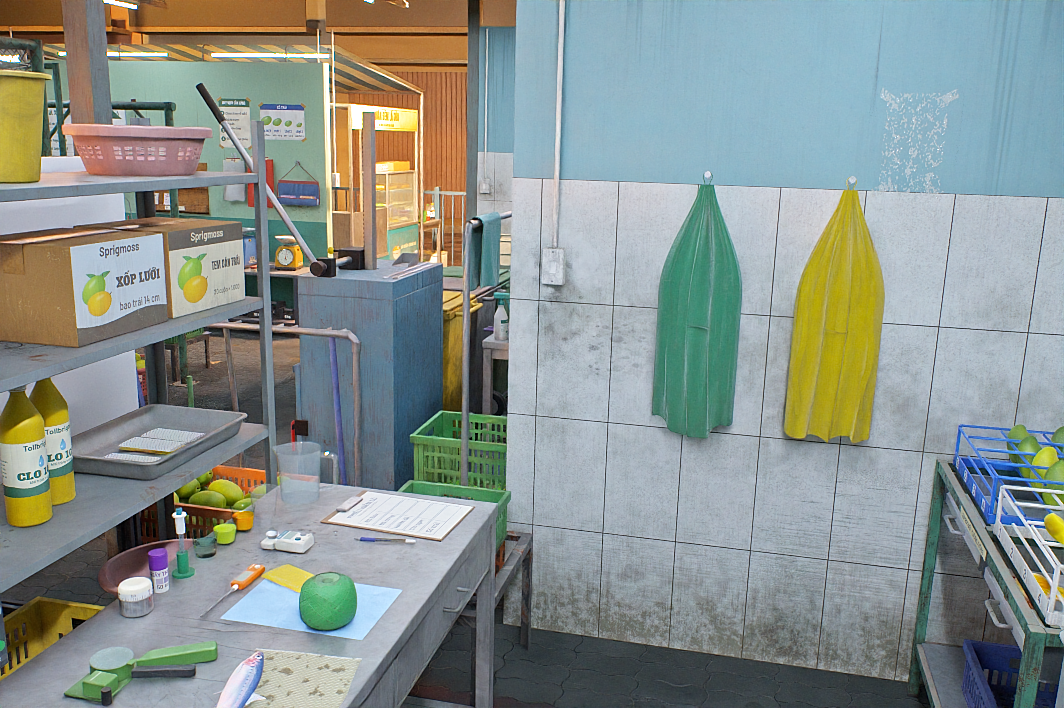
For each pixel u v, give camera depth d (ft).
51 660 5.499
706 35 9.332
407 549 7.098
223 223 7.662
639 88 9.587
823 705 9.808
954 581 9.925
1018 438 8.970
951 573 9.914
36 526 6.139
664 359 9.865
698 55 9.389
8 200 5.226
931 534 9.585
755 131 9.420
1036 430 9.414
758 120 9.391
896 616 10.149
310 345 13.553
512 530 10.976
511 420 10.683
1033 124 8.841
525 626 10.757
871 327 9.285
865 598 10.184
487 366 14.628
